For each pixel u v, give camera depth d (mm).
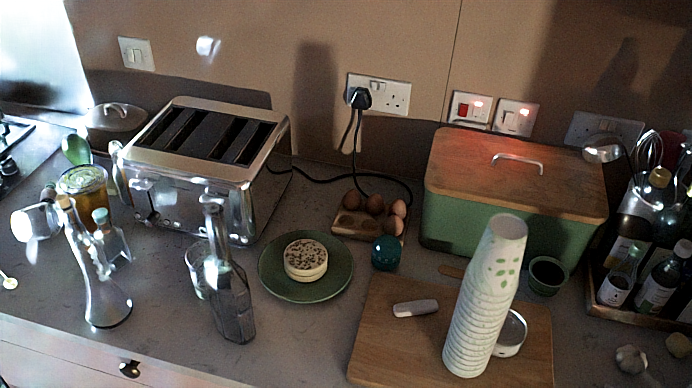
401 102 1207
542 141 1187
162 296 1048
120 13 1255
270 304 1044
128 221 1201
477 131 1215
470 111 1176
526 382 914
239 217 1078
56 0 1281
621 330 1025
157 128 1175
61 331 978
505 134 1201
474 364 892
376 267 1117
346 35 1146
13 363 1220
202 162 1066
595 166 1115
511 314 981
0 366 1259
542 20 1019
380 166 1352
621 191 1216
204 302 1041
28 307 1013
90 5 1262
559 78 1084
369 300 1036
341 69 1202
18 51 1420
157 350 957
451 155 1124
